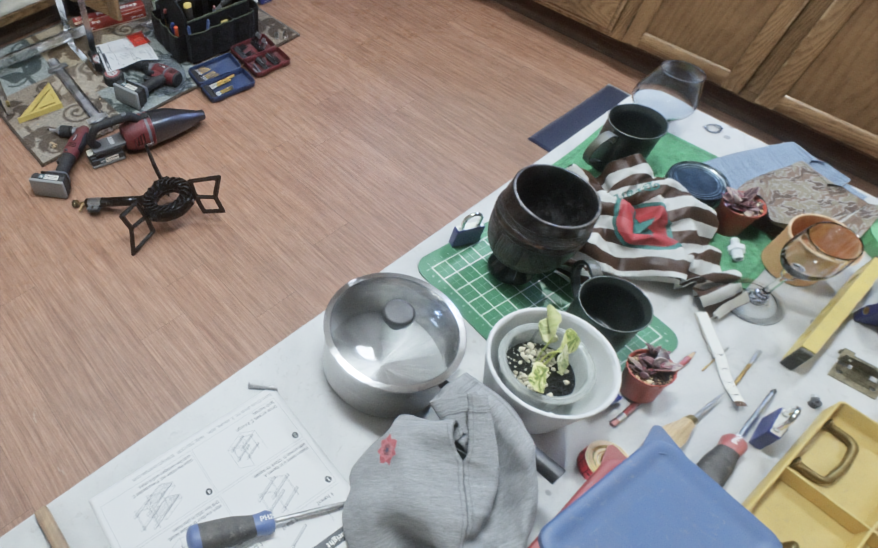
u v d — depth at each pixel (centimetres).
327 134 219.8
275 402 81.4
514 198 78.3
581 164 102.5
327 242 190.5
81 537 72.9
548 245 77.6
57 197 209.8
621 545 56.3
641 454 60.7
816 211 91.6
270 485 74.9
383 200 199.3
